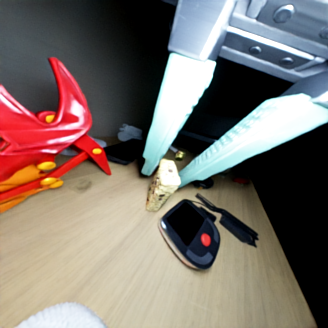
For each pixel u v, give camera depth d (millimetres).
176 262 71
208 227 81
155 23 229
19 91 164
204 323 51
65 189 105
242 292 64
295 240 792
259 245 96
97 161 104
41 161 65
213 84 495
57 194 98
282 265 84
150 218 96
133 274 61
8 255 57
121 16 187
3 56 137
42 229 71
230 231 99
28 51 147
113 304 50
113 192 116
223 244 89
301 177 1092
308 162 1011
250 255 86
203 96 643
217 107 935
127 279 58
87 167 148
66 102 52
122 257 67
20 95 167
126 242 75
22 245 62
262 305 61
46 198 92
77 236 72
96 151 93
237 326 52
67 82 52
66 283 53
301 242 787
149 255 71
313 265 643
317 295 509
